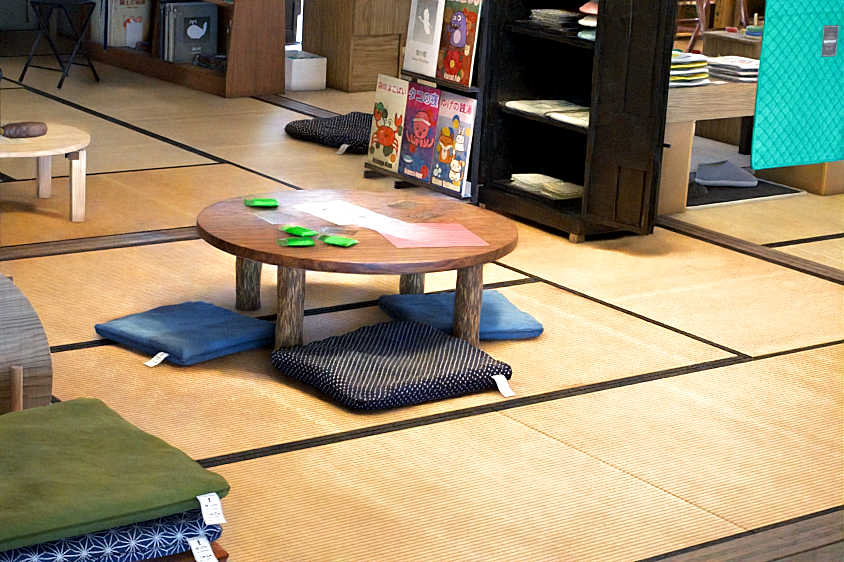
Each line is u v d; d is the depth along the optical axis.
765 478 4.433
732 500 4.281
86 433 3.440
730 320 5.764
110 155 7.671
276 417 4.657
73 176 6.474
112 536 3.157
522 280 6.089
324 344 5.044
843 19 3.919
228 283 5.853
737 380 5.171
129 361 5.029
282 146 8.063
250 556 3.822
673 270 6.334
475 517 4.094
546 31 6.744
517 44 6.962
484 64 6.920
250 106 8.987
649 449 4.584
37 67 9.227
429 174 7.176
